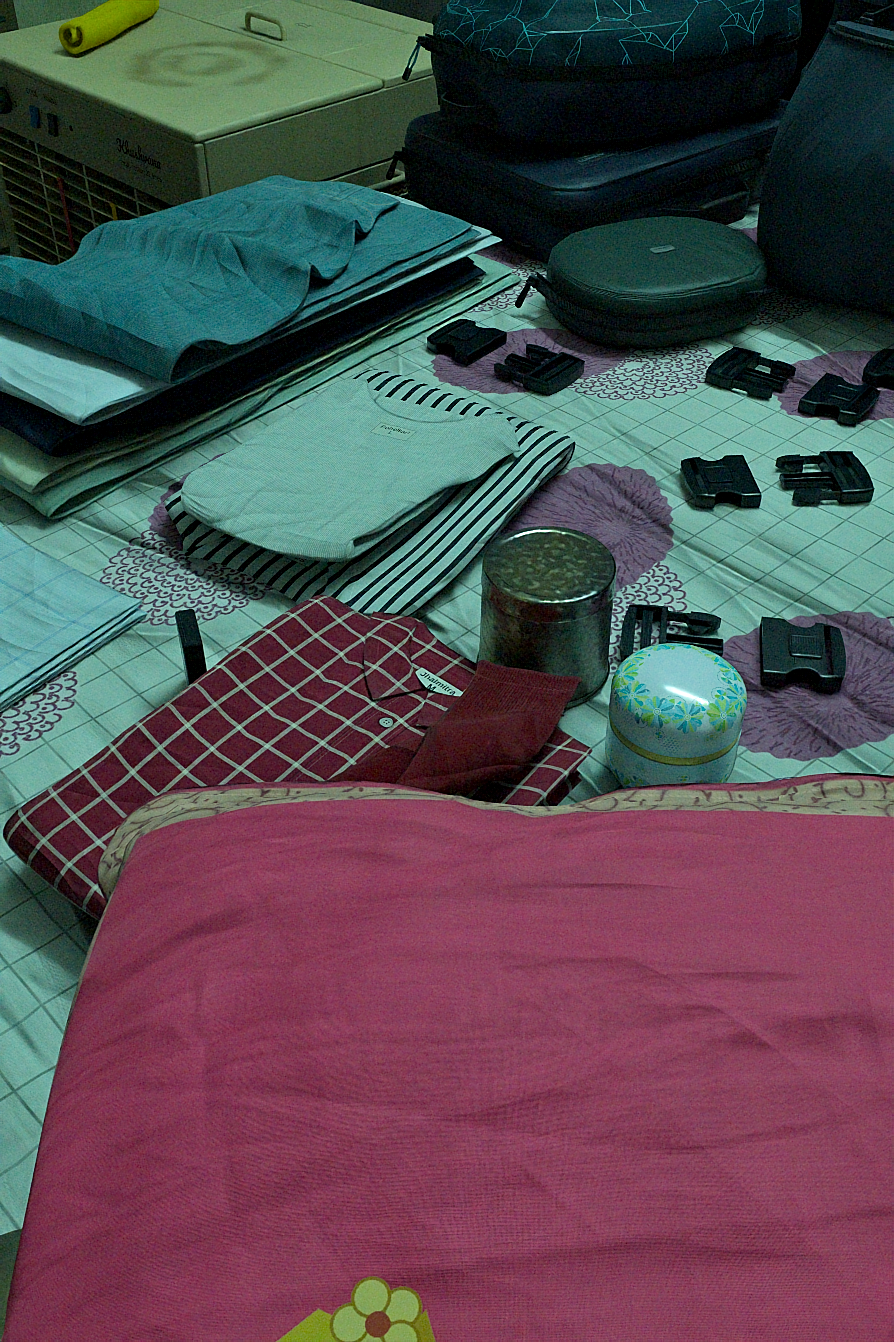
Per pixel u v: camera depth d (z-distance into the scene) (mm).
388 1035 336
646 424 1106
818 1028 340
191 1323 289
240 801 482
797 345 1218
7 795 773
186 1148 323
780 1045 335
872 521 994
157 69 1675
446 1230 299
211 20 1857
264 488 956
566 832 402
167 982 362
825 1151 310
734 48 1339
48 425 981
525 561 807
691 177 1379
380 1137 317
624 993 347
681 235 1258
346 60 1705
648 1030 339
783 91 1543
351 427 1047
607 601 795
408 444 1024
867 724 820
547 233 1322
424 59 1708
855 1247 290
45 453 993
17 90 1727
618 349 1211
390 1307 286
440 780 681
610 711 749
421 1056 332
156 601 917
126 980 368
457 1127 317
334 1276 293
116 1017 359
